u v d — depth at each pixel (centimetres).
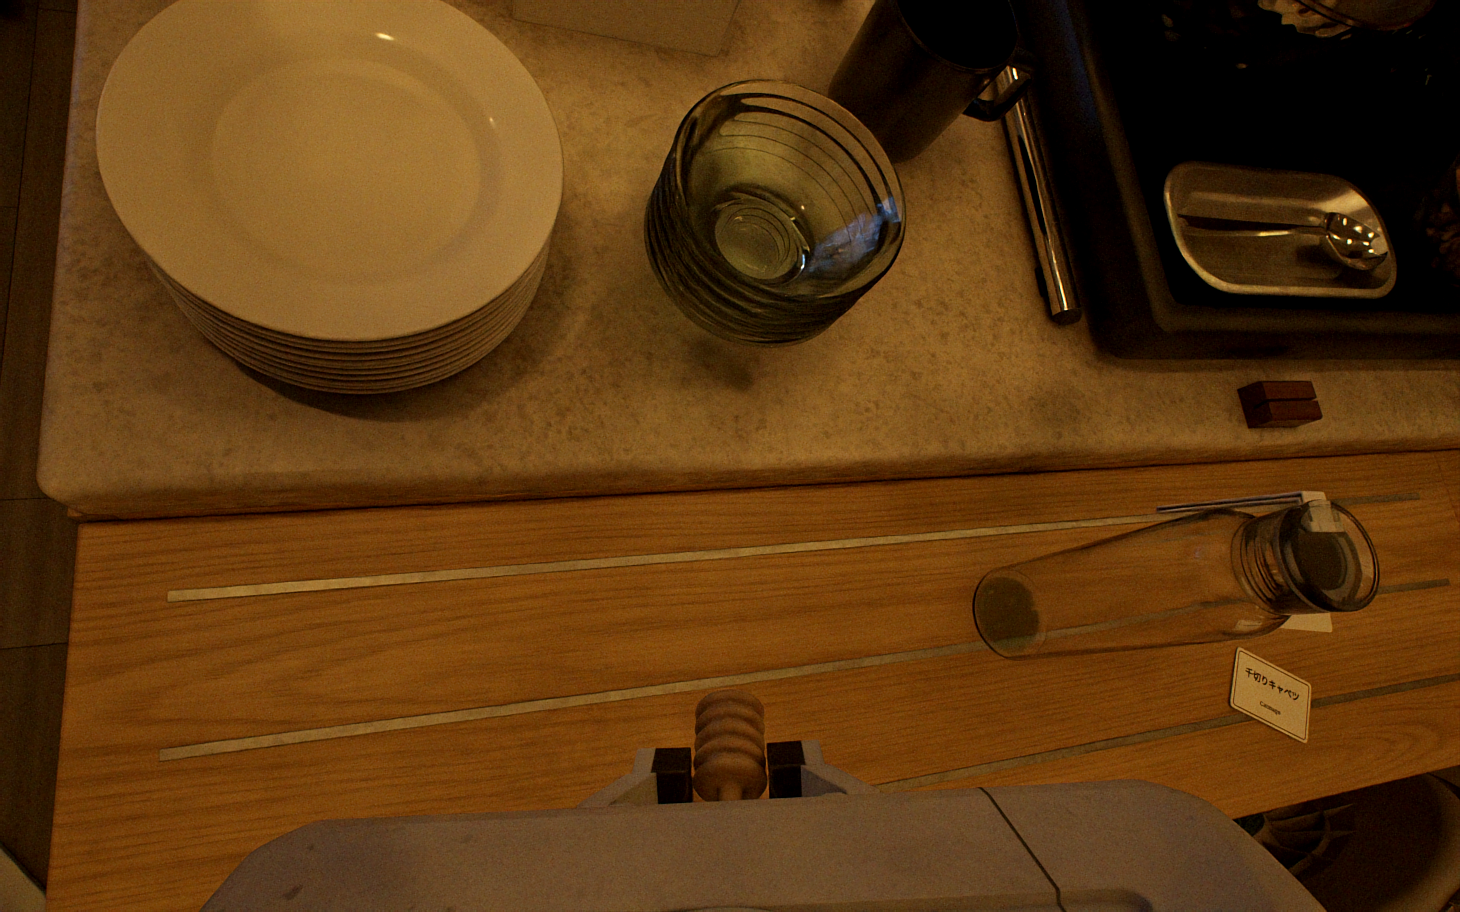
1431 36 63.2
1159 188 56.6
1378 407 64.2
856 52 49.8
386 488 40.9
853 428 48.9
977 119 54.2
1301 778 58.1
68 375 37.1
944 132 58.0
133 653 39.1
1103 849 15.3
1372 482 68.9
